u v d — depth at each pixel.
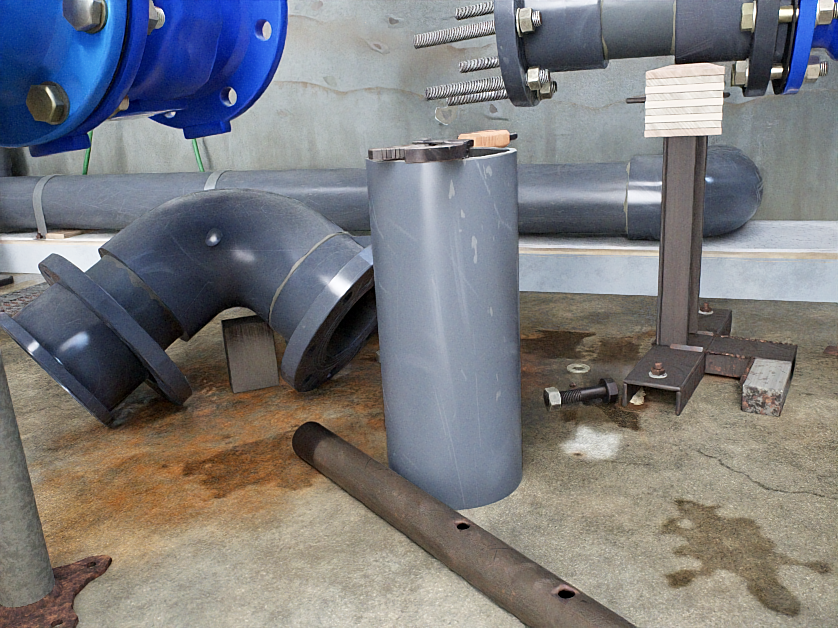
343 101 2.078
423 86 1.988
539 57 1.051
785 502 0.777
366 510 0.808
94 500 0.860
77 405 1.147
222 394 1.159
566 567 0.692
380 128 2.064
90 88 0.619
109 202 2.031
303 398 1.126
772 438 0.917
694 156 1.041
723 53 0.986
